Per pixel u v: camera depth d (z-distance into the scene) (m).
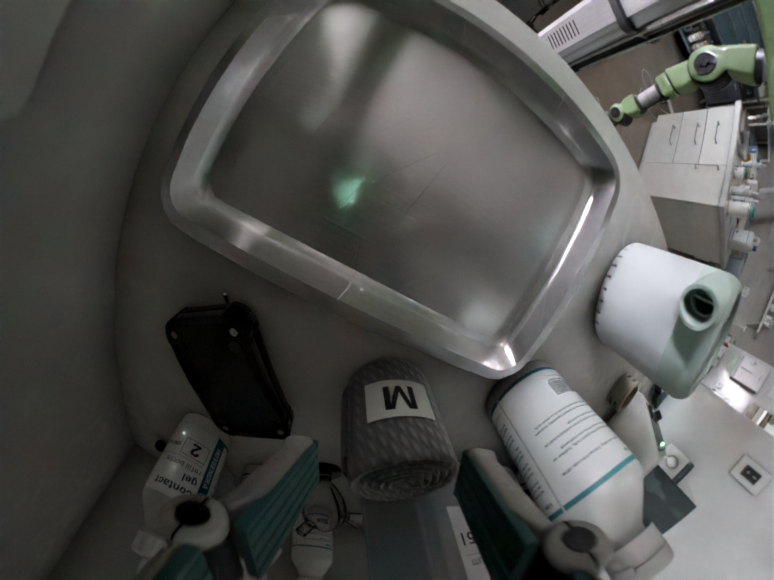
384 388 0.131
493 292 0.156
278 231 0.129
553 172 0.133
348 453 0.107
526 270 0.154
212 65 0.087
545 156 0.129
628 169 0.137
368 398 0.127
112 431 0.132
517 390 0.162
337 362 0.161
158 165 0.103
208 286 0.134
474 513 0.054
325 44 0.094
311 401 0.171
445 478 0.104
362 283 0.142
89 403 0.097
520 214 0.141
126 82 0.052
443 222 0.138
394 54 0.101
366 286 0.143
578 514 0.065
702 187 0.579
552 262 0.154
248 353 0.122
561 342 0.184
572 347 0.190
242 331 0.117
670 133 0.792
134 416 0.168
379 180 0.127
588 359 0.202
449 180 0.130
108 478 0.113
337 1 0.082
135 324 0.134
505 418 0.157
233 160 0.112
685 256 1.562
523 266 0.153
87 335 0.094
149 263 0.122
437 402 0.185
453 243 0.142
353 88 0.107
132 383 0.152
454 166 0.128
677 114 0.711
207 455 0.139
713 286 0.056
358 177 0.125
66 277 0.066
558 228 0.147
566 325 0.178
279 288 0.141
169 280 0.129
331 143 0.117
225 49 0.084
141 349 0.142
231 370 0.124
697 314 0.072
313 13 0.084
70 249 0.065
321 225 0.131
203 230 0.103
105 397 0.122
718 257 0.650
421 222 0.137
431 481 0.101
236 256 0.110
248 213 0.123
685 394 0.076
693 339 0.071
